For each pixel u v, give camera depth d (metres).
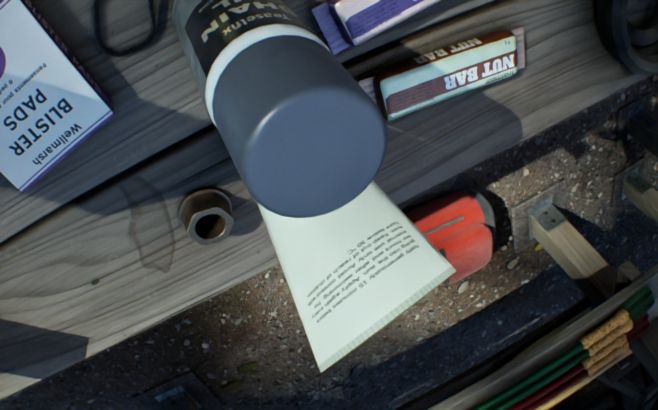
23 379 0.401
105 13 0.273
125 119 0.316
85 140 0.313
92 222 0.347
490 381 1.195
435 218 1.531
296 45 0.192
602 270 1.582
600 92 0.450
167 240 0.378
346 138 0.181
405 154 0.411
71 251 0.352
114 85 0.301
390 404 2.216
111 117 0.293
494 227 1.593
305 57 0.184
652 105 1.751
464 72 0.366
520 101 0.422
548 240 1.745
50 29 0.258
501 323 2.161
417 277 0.232
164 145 0.336
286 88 0.170
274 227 0.279
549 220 1.763
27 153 0.283
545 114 0.440
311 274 0.254
